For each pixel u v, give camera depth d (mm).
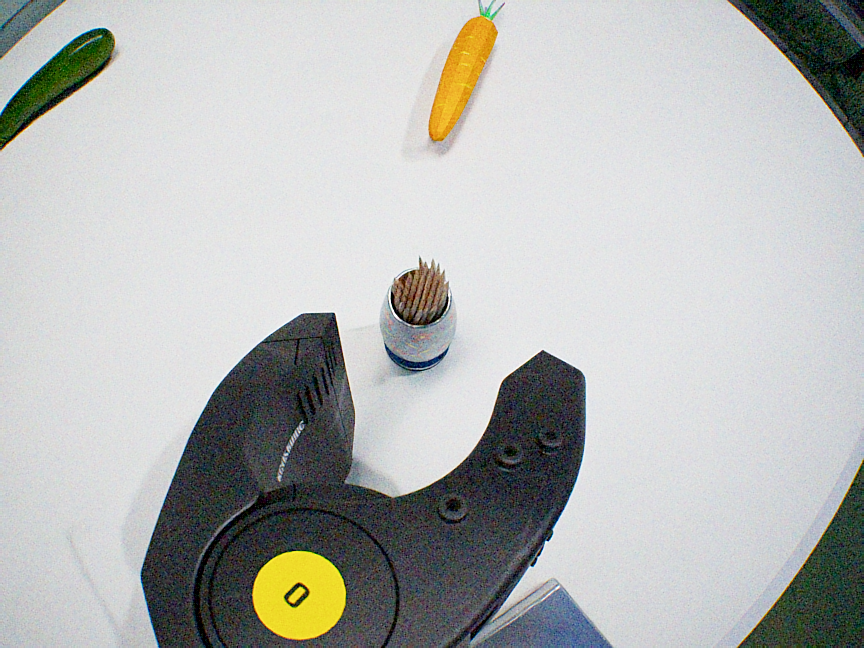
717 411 239
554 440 90
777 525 221
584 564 215
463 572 67
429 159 266
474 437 229
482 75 286
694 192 275
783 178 291
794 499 226
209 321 235
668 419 236
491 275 250
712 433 235
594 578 213
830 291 269
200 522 72
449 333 178
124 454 213
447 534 74
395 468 223
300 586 64
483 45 261
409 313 160
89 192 251
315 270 245
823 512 226
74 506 200
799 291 265
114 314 232
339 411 150
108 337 228
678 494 226
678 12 340
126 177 255
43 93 246
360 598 63
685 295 255
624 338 246
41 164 256
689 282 258
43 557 186
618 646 201
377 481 221
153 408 221
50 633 168
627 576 213
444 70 260
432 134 246
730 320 254
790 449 235
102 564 193
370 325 240
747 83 320
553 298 249
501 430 95
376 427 227
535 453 90
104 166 256
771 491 227
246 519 74
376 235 252
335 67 282
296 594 63
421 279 144
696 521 222
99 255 240
